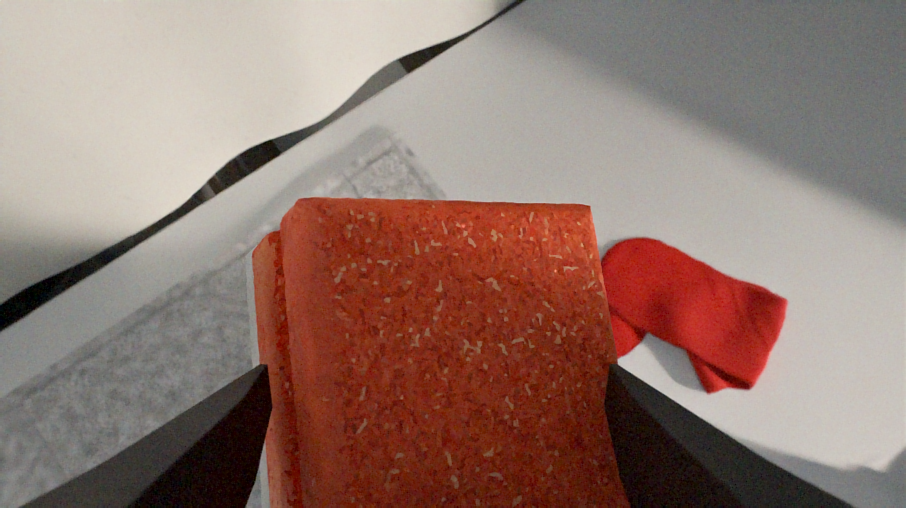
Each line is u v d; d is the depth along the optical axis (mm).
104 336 446
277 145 1224
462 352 117
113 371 442
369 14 421
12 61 263
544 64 513
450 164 492
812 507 78
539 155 498
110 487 81
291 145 1226
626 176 500
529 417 121
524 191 492
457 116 500
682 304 476
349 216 112
